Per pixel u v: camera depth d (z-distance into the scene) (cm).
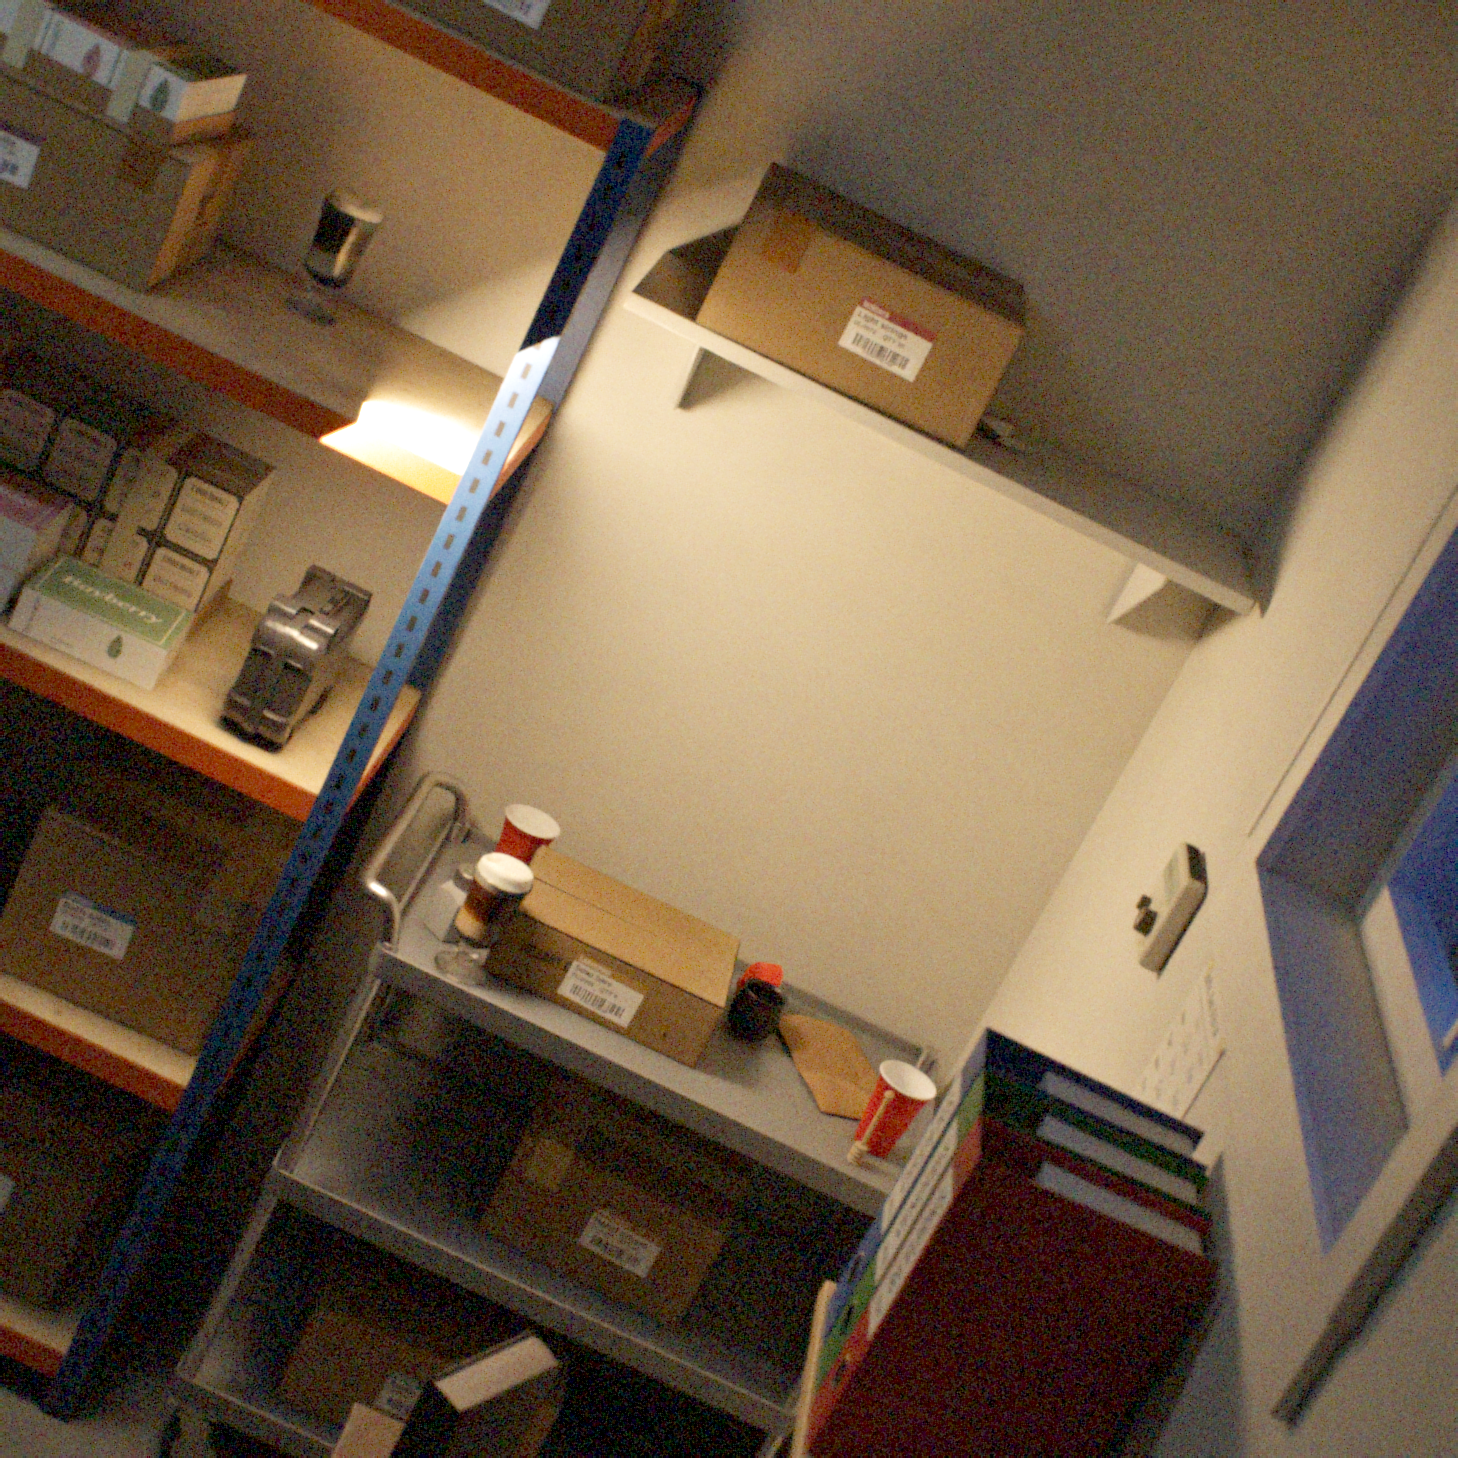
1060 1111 236.0
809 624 370.5
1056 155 346.2
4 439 352.6
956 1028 388.0
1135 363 353.8
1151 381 354.4
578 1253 362.3
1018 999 367.7
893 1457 231.0
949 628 368.5
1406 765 268.9
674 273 346.4
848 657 371.5
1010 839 377.6
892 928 384.0
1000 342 325.9
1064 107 344.2
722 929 387.0
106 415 355.3
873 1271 239.8
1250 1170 227.0
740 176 351.6
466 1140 382.0
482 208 356.8
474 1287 353.8
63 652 339.7
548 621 374.6
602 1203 359.4
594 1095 373.2
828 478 363.5
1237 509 358.7
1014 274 351.8
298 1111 404.5
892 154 348.5
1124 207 347.4
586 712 378.4
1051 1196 221.2
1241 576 340.0
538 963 349.8
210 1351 374.1
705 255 355.5
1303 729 287.2
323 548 374.8
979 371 327.3
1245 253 347.6
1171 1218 229.1
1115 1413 228.7
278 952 344.3
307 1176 357.0
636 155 306.1
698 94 345.1
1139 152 345.0
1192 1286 223.9
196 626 359.2
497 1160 381.1
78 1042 352.1
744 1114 348.5
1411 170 341.9
